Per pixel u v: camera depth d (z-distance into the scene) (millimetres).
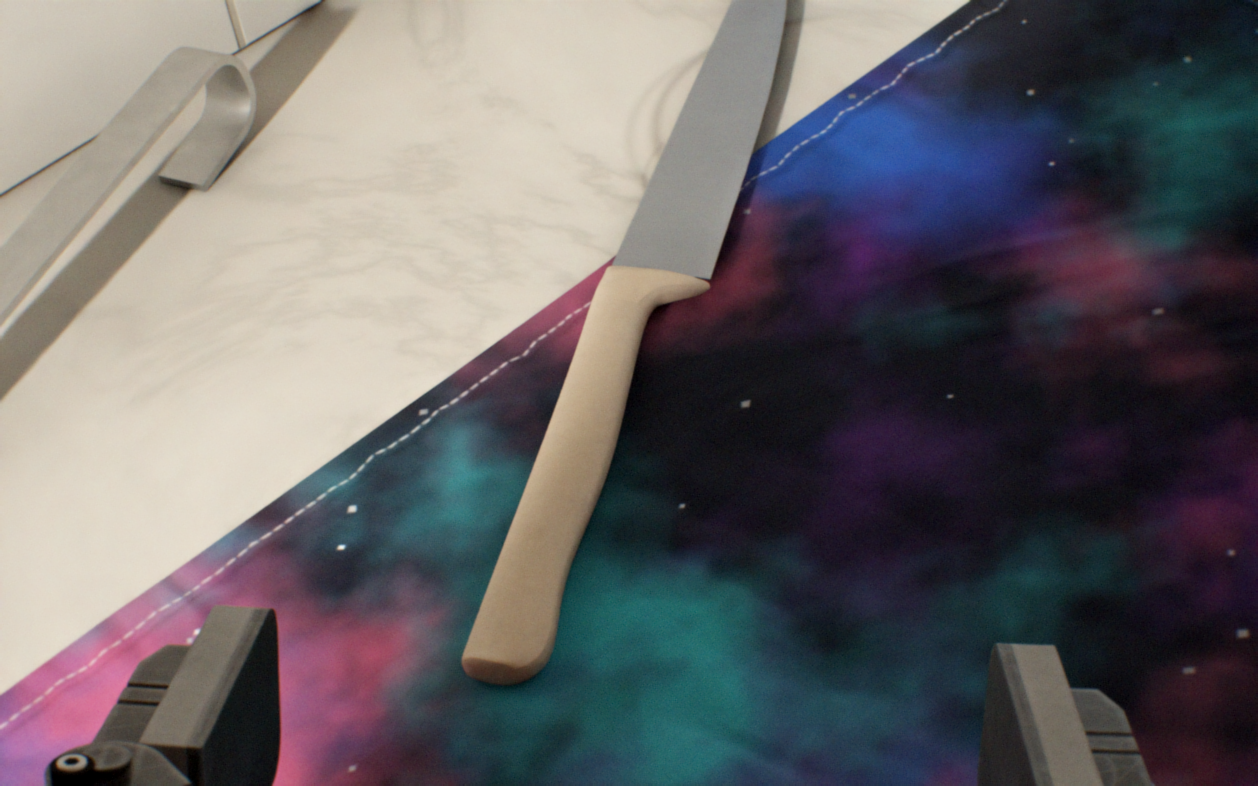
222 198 499
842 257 450
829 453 408
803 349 431
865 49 508
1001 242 447
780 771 354
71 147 521
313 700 379
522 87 516
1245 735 346
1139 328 422
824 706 363
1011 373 417
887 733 357
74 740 380
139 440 439
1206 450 395
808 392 421
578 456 406
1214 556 375
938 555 385
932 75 495
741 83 495
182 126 524
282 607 397
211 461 432
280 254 480
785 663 371
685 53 517
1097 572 376
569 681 375
